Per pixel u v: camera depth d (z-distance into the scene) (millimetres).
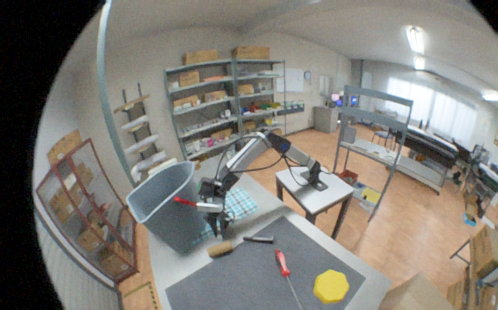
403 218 1653
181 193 466
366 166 2742
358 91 1123
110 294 474
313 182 834
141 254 1157
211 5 813
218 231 625
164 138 1930
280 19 1317
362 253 1342
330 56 3595
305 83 3543
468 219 1365
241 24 1639
